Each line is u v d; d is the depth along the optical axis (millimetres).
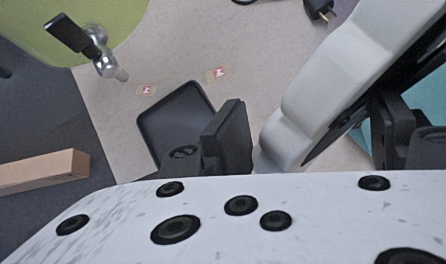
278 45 436
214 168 106
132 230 57
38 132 1734
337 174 64
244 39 456
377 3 92
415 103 330
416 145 82
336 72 97
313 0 423
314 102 103
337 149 369
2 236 1579
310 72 102
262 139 127
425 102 330
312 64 101
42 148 1690
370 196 54
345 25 99
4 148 1764
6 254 1539
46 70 1871
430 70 92
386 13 91
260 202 57
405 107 97
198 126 428
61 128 1699
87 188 1532
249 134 145
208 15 488
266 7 462
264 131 125
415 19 88
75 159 1493
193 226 53
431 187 54
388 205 51
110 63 284
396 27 90
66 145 1652
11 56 1994
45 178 1493
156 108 455
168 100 453
